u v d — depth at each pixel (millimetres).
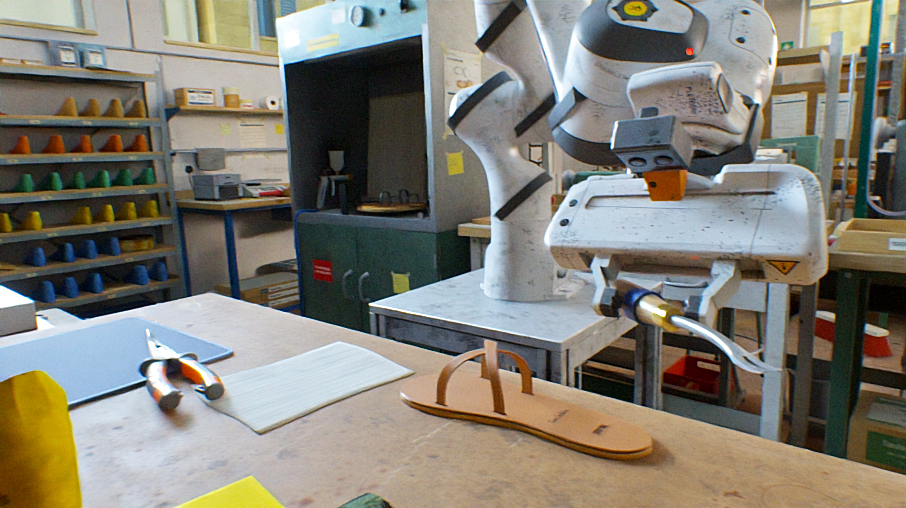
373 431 519
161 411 577
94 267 3488
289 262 4364
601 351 2830
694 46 464
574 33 505
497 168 993
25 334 860
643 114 404
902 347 3119
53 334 855
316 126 2618
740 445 473
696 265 419
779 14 5972
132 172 3629
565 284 1076
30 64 2936
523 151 2402
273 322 876
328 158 2685
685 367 2787
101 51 3333
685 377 2511
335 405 576
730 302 1466
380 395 596
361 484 436
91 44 3297
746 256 375
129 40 3553
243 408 574
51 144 3094
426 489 427
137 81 3558
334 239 2389
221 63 4021
